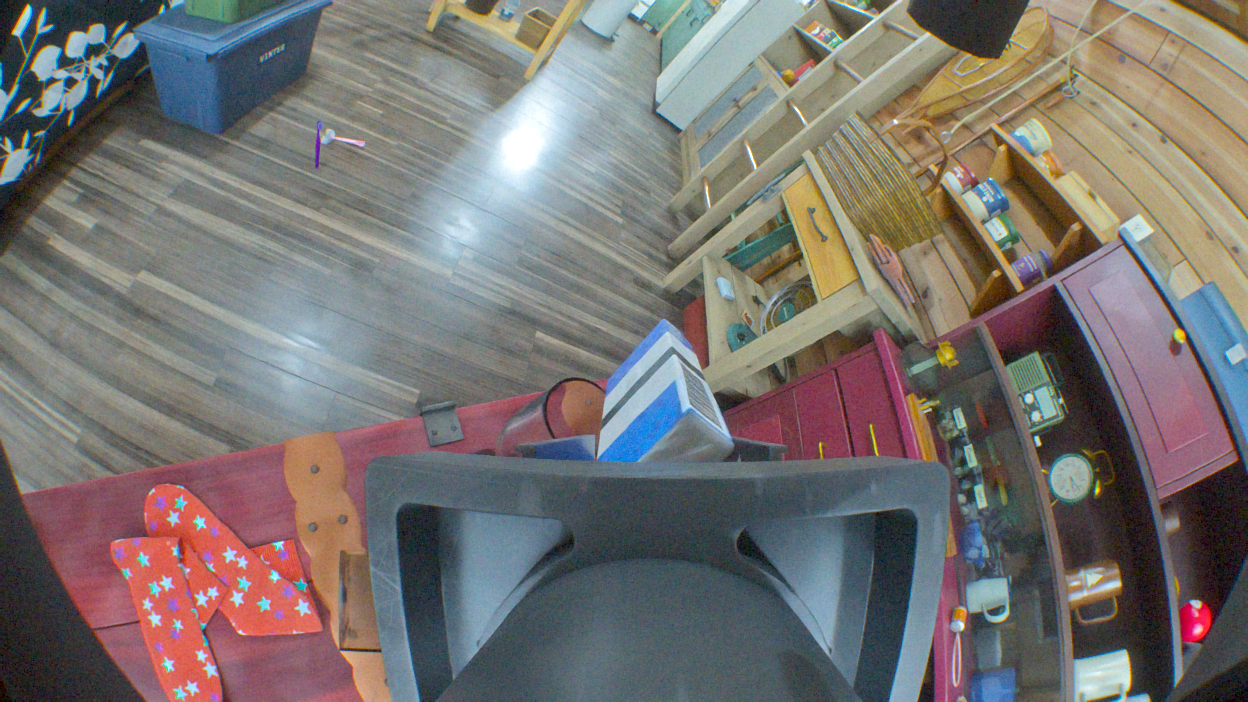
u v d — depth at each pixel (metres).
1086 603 0.361
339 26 1.025
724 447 0.126
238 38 0.441
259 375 0.594
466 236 1.095
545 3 2.466
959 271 0.990
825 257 0.924
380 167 0.974
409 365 0.844
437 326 0.930
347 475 0.291
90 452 0.260
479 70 1.487
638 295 1.488
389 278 0.886
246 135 0.678
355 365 0.755
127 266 0.390
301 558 0.233
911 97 1.292
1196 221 0.308
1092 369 0.467
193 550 0.165
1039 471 0.482
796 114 1.275
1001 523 0.675
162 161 0.472
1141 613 0.283
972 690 0.442
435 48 1.358
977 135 0.961
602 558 0.051
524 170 1.383
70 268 0.257
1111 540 0.420
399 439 0.337
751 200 1.231
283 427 0.599
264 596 0.193
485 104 1.407
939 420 0.823
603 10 2.537
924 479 0.051
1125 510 0.398
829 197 0.941
